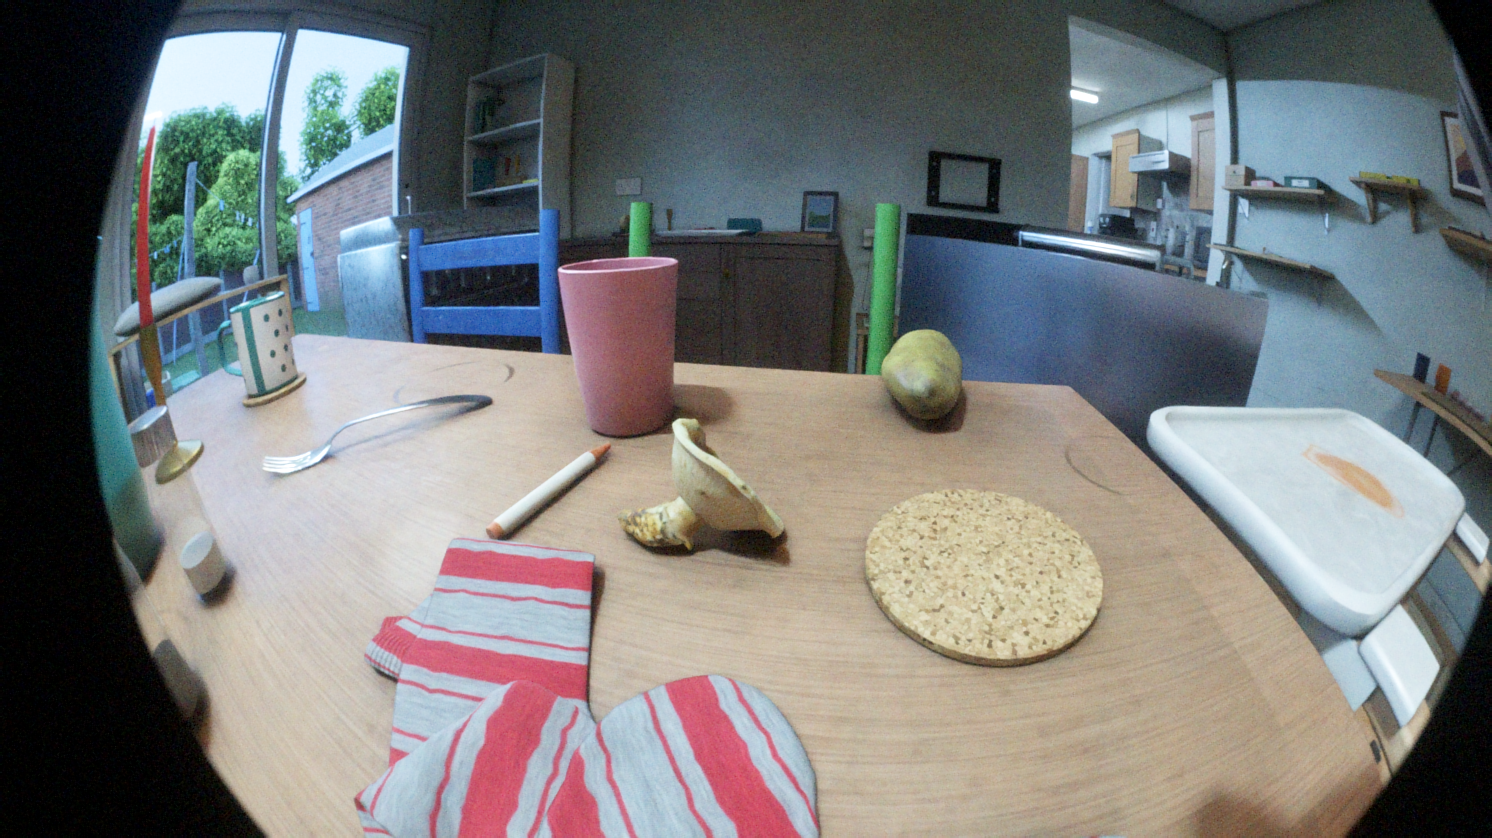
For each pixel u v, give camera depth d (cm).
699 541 17.3
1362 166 68.7
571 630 11.6
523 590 12.1
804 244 171.3
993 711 9.7
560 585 12.9
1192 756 5.9
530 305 167.5
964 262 90.2
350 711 5.4
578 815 5.6
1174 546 15.3
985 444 26.1
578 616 12.2
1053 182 188.3
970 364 92.8
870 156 195.0
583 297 22.0
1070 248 79.3
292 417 20.6
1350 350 92.4
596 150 204.2
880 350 59.7
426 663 7.9
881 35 175.8
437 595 10.6
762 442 25.9
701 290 179.3
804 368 186.0
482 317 65.3
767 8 175.7
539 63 172.3
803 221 198.8
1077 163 453.0
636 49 186.0
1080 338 69.9
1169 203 305.8
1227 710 6.7
